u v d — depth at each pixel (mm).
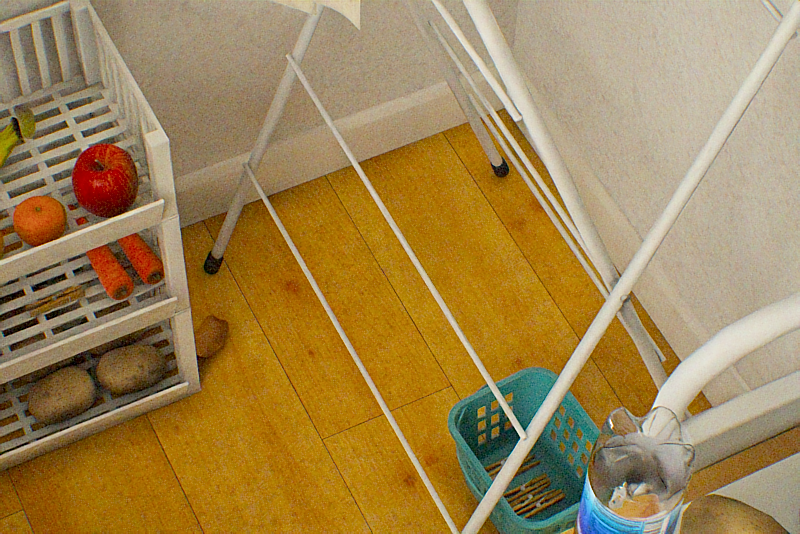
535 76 2594
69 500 2303
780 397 1443
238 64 2380
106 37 2089
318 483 2327
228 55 2358
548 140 1572
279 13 2343
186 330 2283
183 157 2469
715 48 2084
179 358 2331
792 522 1459
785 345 2185
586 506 1297
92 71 2201
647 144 2337
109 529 2280
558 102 2552
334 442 2363
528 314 2491
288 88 2292
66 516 2289
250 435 2366
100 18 2201
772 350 2221
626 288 1794
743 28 2010
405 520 2299
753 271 2193
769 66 1608
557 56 2499
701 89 2150
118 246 2305
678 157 2269
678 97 2212
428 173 2634
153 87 2336
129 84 2059
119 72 2286
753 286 2207
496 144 2669
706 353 1341
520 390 2296
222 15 2296
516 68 1474
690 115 2200
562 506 2312
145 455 2344
